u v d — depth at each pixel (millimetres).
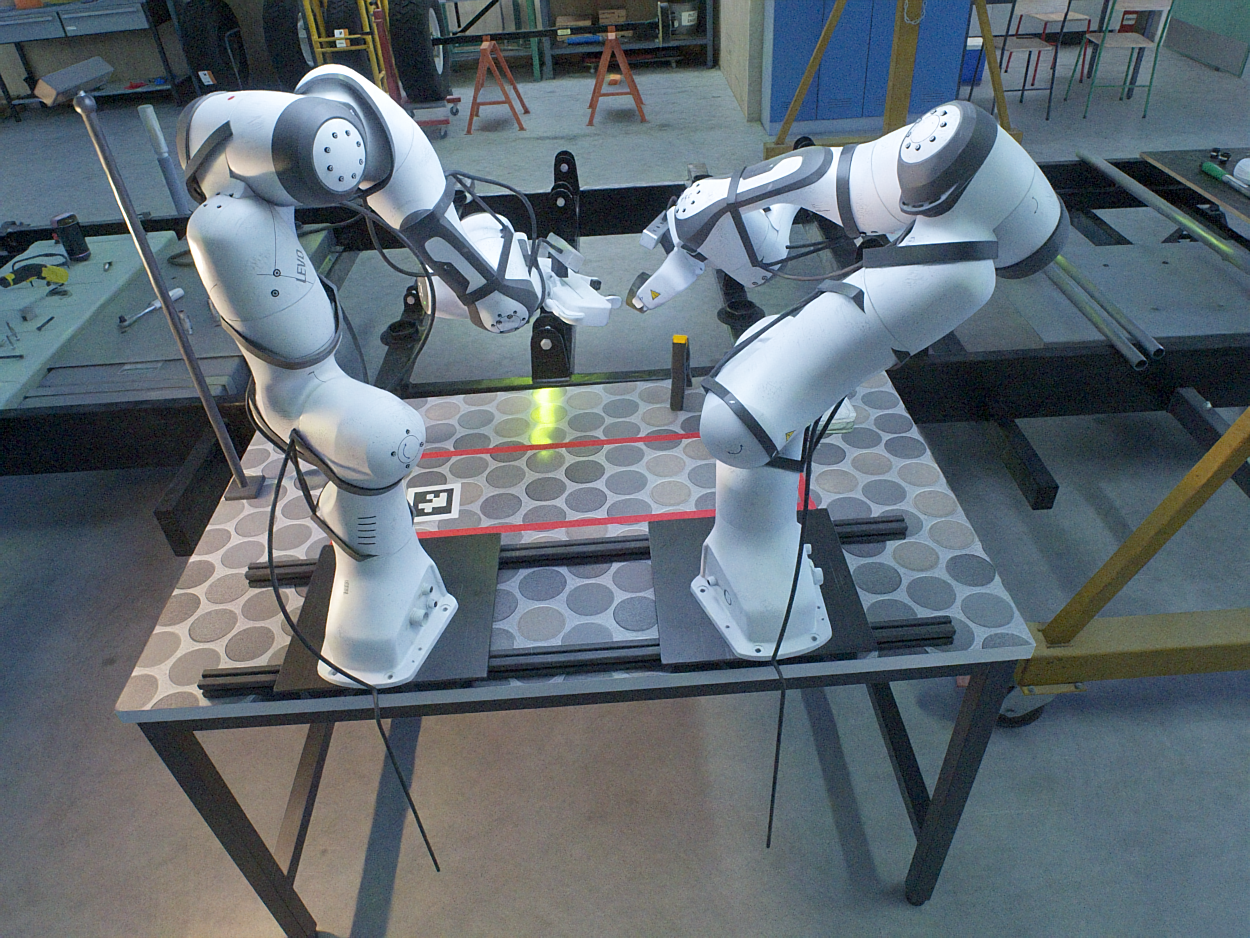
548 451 1592
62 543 2728
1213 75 6357
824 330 914
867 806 1843
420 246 1031
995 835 1770
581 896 1726
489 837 1841
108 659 2316
